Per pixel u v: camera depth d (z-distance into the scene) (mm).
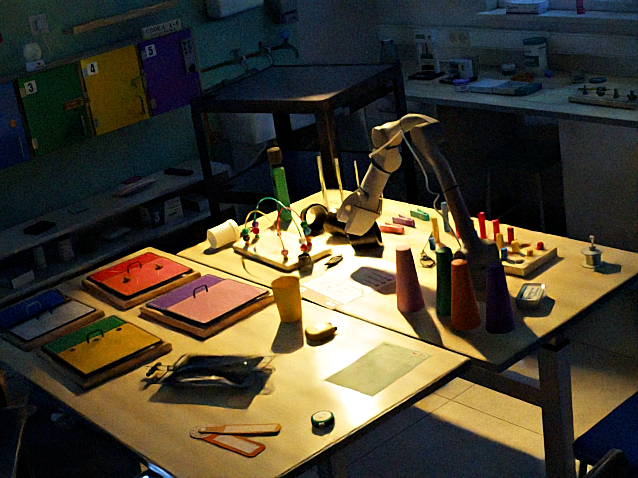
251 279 3105
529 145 4717
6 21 4231
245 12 4914
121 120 4470
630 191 4040
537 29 4822
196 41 4869
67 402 2408
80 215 4403
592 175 4163
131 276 3031
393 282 2913
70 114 4303
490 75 4908
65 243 4372
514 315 2597
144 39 4498
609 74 4582
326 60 5451
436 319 2650
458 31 5155
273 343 2535
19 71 4298
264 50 5021
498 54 5066
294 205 3683
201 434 2173
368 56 5640
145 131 4776
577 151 4181
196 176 4667
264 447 2086
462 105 4545
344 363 2378
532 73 4724
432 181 4925
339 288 2934
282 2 5042
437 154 2725
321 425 2118
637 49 4380
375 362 2357
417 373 2278
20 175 4402
